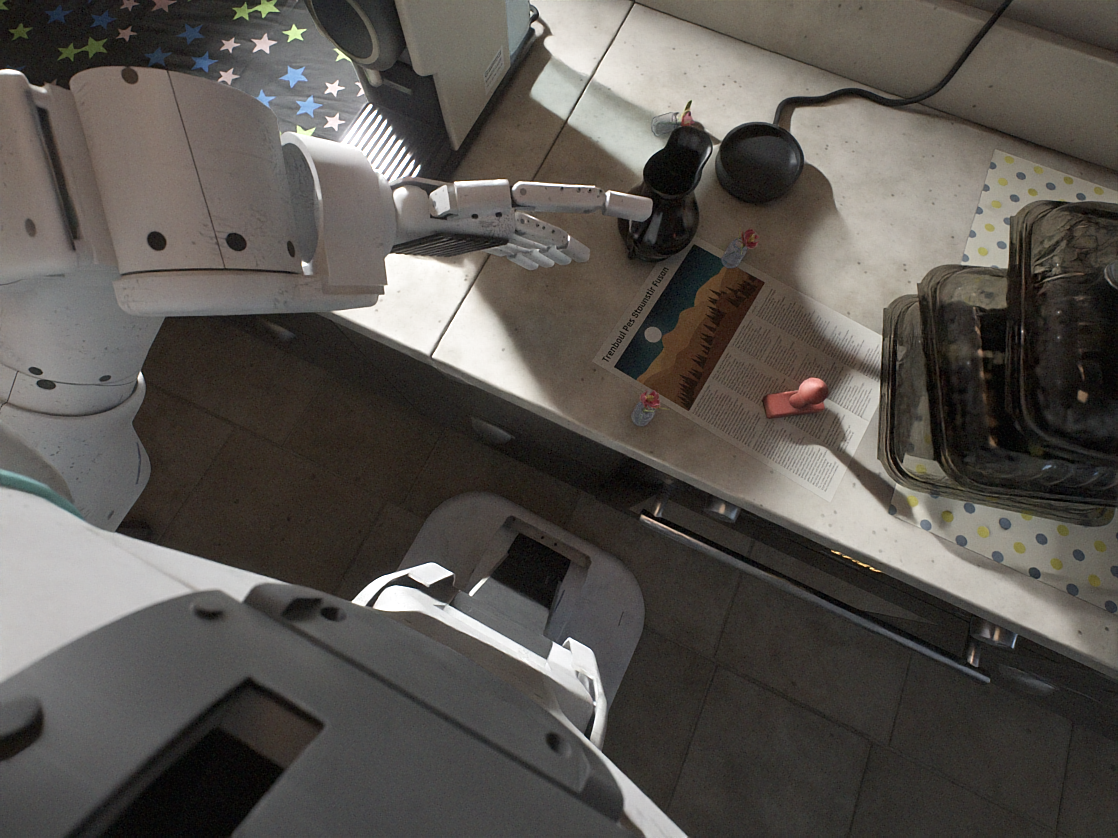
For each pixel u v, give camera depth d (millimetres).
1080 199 607
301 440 1442
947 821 1219
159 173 200
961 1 555
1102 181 615
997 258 584
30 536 104
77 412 303
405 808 81
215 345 1514
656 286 568
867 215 598
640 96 640
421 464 1429
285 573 1346
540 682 281
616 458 765
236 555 1356
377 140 561
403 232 290
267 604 115
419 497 1404
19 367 271
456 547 1004
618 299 564
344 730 89
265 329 1026
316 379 1491
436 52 473
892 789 1235
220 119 208
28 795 66
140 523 1338
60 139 198
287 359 1506
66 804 66
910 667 1308
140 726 76
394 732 94
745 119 633
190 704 81
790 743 1257
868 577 637
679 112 634
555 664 464
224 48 648
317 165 242
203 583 123
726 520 599
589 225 589
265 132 226
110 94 193
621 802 106
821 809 1221
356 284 265
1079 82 557
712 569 1364
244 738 90
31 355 268
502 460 1436
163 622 93
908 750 1258
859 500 508
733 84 647
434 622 288
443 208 272
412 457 1434
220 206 211
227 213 213
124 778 70
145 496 1393
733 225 592
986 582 489
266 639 102
